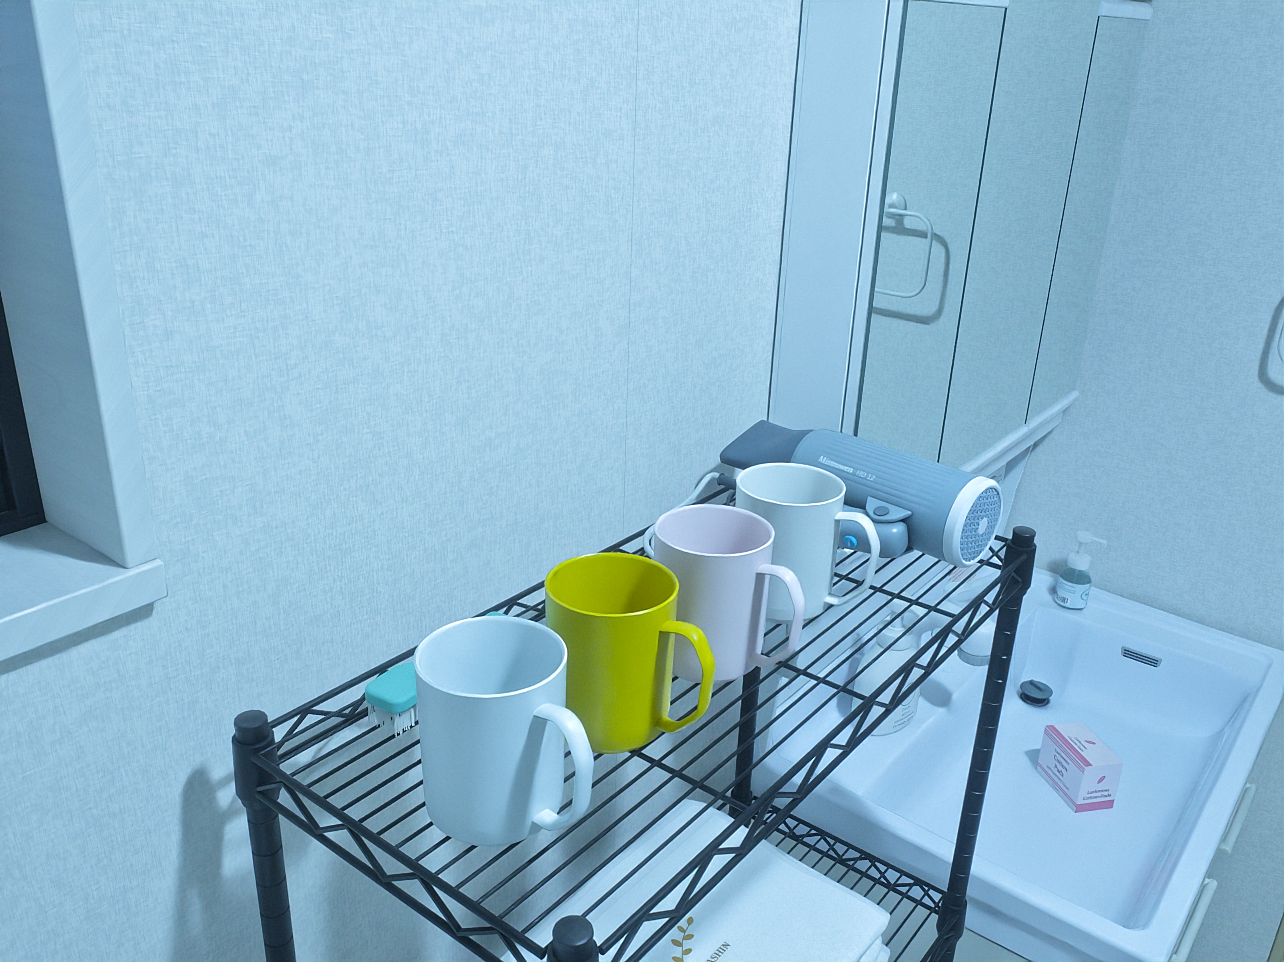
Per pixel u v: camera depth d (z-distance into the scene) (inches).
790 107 41.03
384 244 27.76
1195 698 63.96
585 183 33.14
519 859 40.09
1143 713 65.59
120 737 25.52
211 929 29.29
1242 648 64.35
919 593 64.29
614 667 25.01
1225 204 59.65
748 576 27.91
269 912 27.91
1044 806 57.74
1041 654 69.48
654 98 34.63
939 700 58.58
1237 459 63.02
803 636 52.90
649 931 37.69
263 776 26.19
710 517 30.32
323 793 31.25
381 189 27.24
